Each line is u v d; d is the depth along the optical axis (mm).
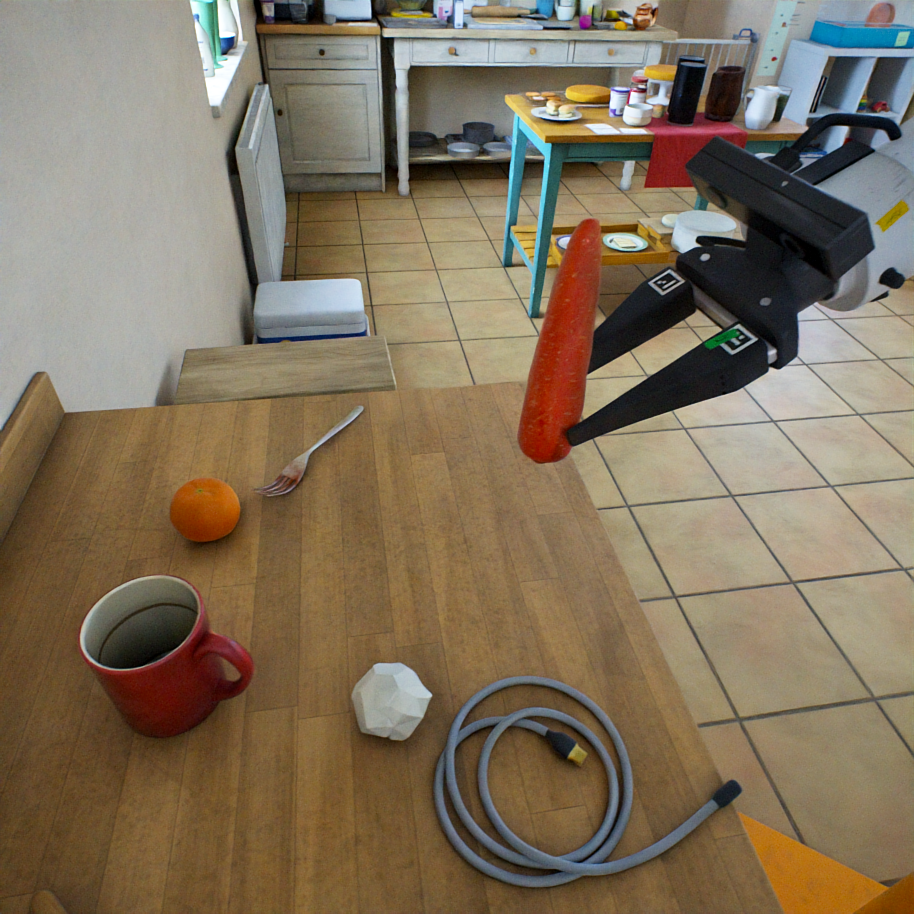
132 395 1051
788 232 353
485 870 415
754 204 369
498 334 2741
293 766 466
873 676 1552
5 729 480
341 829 436
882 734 1441
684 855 430
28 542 618
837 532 1915
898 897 838
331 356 1279
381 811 445
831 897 1185
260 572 600
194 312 1523
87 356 884
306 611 568
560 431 417
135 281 1113
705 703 1484
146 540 625
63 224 843
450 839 429
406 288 3042
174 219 1410
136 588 474
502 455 739
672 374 401
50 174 816
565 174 4439
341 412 792
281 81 3558
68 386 818
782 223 354
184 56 1643
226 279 1969
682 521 1929
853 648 1610
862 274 396
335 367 1249
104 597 458
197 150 1705
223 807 444
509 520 661
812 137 378
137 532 632
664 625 1644
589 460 2129
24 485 664
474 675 526
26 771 458
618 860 421
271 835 431
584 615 575
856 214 329
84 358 874
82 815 437
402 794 454
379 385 1209
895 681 1544
